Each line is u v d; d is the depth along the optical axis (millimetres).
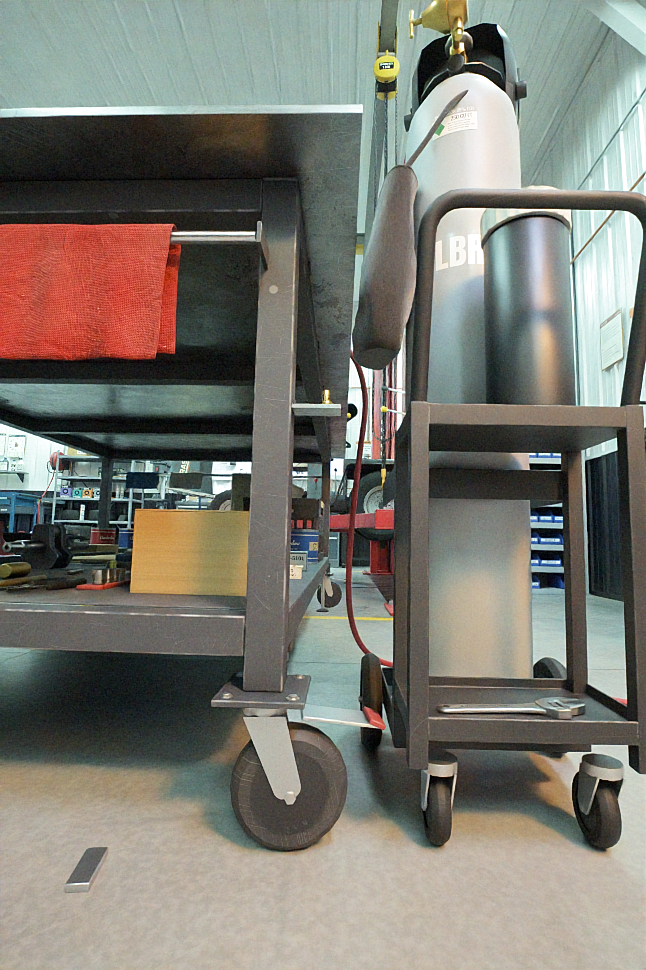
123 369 1405
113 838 611
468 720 582
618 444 632
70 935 457
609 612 2812
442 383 853
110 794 717
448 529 820
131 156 636
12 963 423
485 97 895
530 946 457
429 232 579
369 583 4460
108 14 3587
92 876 528
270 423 633
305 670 1439
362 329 915
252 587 611
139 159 641
